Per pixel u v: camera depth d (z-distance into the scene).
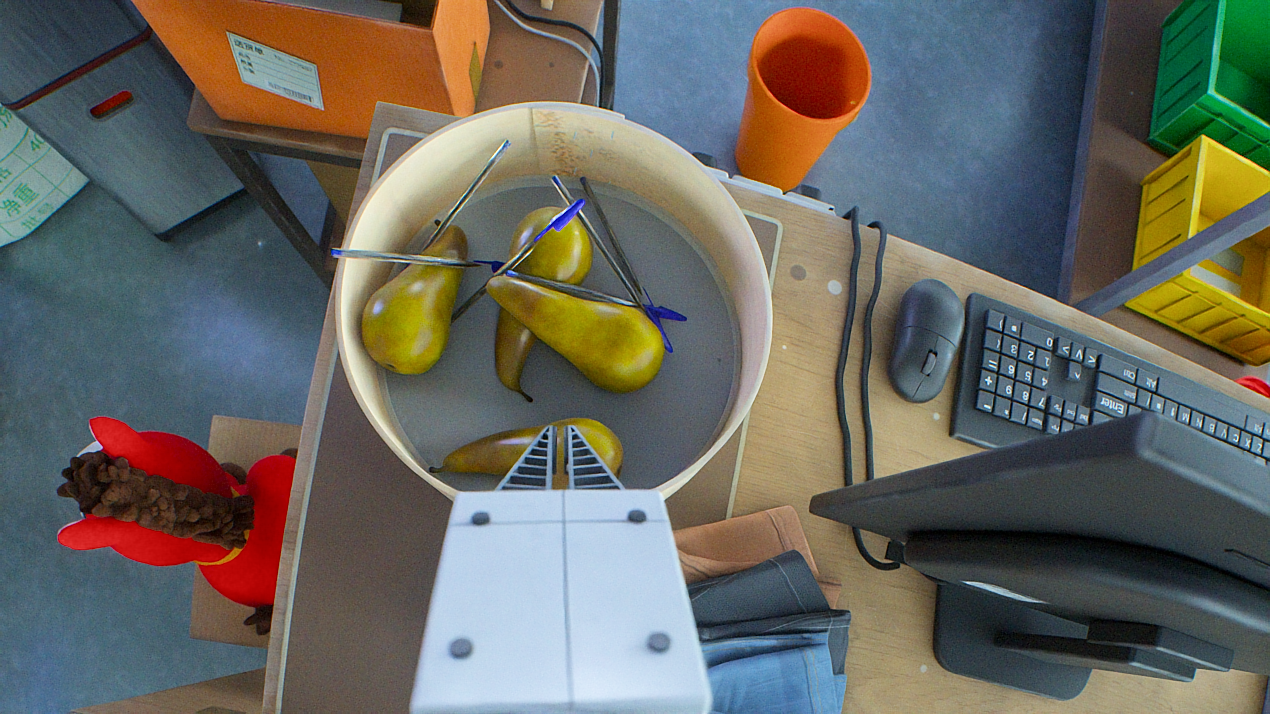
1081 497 0.212
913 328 0.433
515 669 0.133
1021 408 0.466
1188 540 0.220
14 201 0.979
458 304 0.406
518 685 0.130
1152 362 0.499
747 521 0.455
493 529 0.168
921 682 0.504
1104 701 0.535
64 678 1.185
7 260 1.058
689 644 0.143
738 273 0.404
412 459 0.386
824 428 0.467
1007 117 1.297
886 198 1.287
